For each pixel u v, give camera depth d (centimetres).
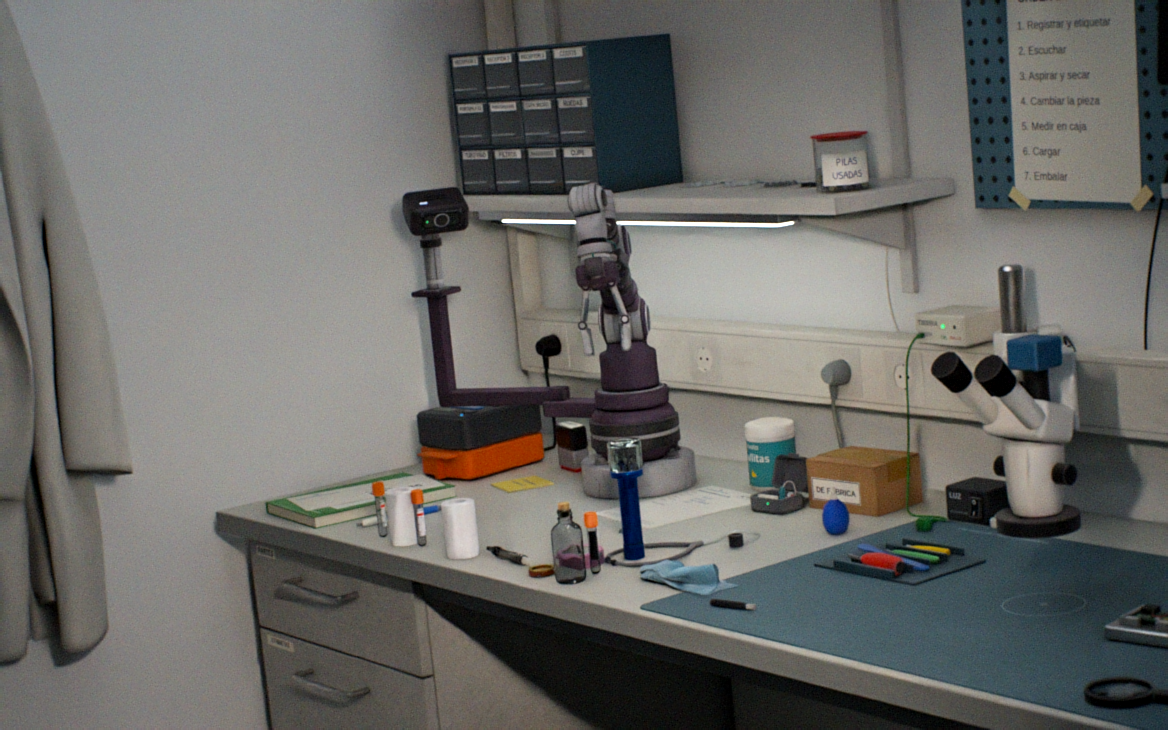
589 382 361.8
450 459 340.2
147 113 328.5
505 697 310.8
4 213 299.8
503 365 372.3
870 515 289.8
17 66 305.5
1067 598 241.1
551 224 354.1
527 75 326.6
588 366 352.5
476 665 307.3
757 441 309.6
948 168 289.9
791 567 266.3
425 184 360.2
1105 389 268.4
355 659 316.2
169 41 330.0
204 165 334.9
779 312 321.4
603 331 316.5
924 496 298.2
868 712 231.5
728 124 323.3
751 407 330.1
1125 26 260.7
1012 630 231.2
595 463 318.6
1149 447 271.1
